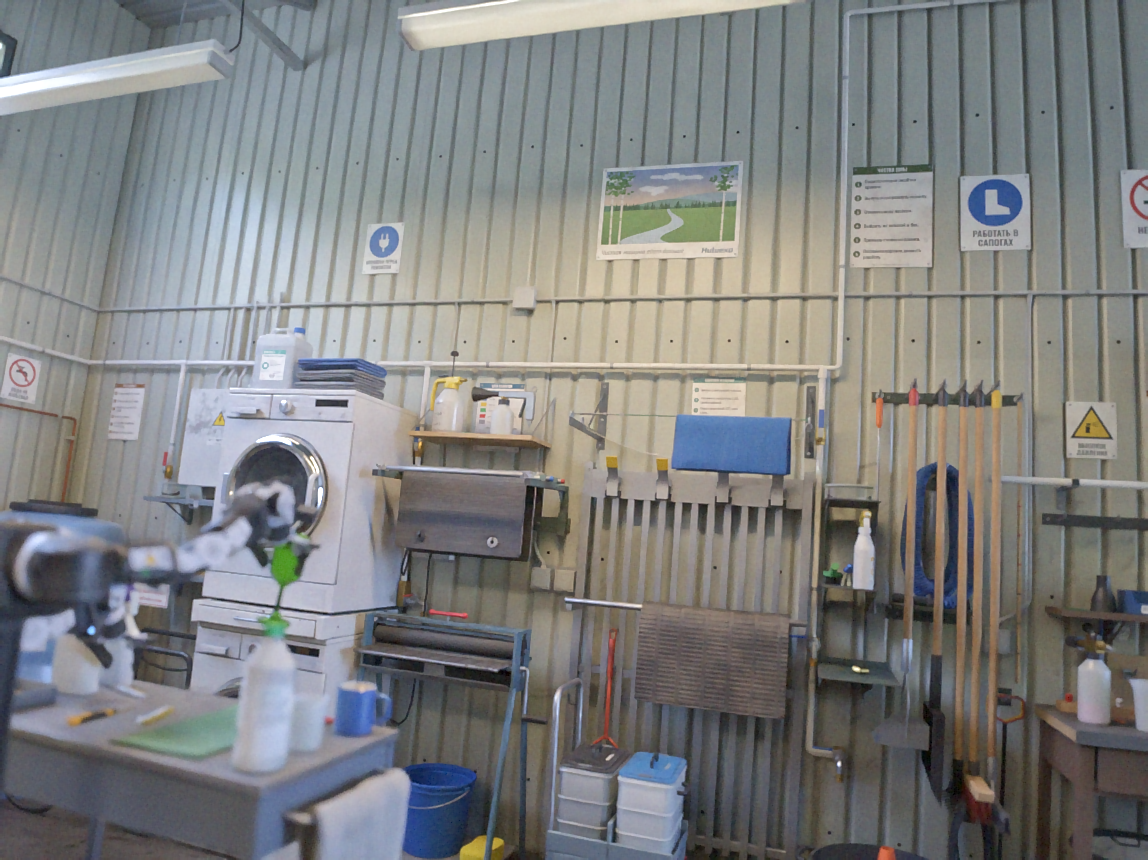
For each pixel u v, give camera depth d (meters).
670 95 3.337
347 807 1.349
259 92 4.039
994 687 2.408
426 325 3.513
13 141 3.632
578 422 2.863
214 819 1.261
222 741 1.421
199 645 2.976
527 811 3.038
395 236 3.633
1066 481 2.524
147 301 4.060
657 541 2.981
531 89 3.543
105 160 4.134
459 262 3.515
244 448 3.058
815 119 3.124
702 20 3.354
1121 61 2.816
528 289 3.335
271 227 3.869
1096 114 2.812
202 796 1.274
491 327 3.413
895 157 3.008
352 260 3.696
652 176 3.293
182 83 2.791
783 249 3.082
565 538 3.168
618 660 2.955
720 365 3.034
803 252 3.063
